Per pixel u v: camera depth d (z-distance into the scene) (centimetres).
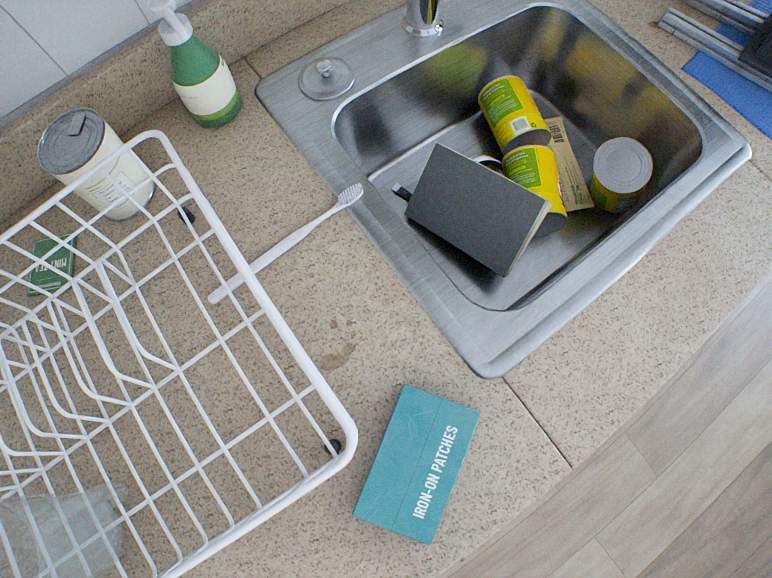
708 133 47.1
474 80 60.9
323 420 39.9
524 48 60.9
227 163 48.0
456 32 52.2
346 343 41.8
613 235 43.7
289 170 47.3
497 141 62.5
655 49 51.3
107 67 42.1
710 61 50.5
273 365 39.1
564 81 62.3
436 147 57.4
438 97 59.3
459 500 37.4
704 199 44.7
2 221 47.6
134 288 41.7
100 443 39.7
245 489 38.2
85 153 36.9
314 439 39.4
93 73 42.0
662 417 123.4
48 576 36.1
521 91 60.0
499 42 56.8
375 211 45.3
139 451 39.4
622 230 43.8
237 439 37.6
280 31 52.7
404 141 63.2
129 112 48.2
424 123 62.5
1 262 45.9
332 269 43.9
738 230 43.6
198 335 42.5
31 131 41.6
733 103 48.4
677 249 43.2
